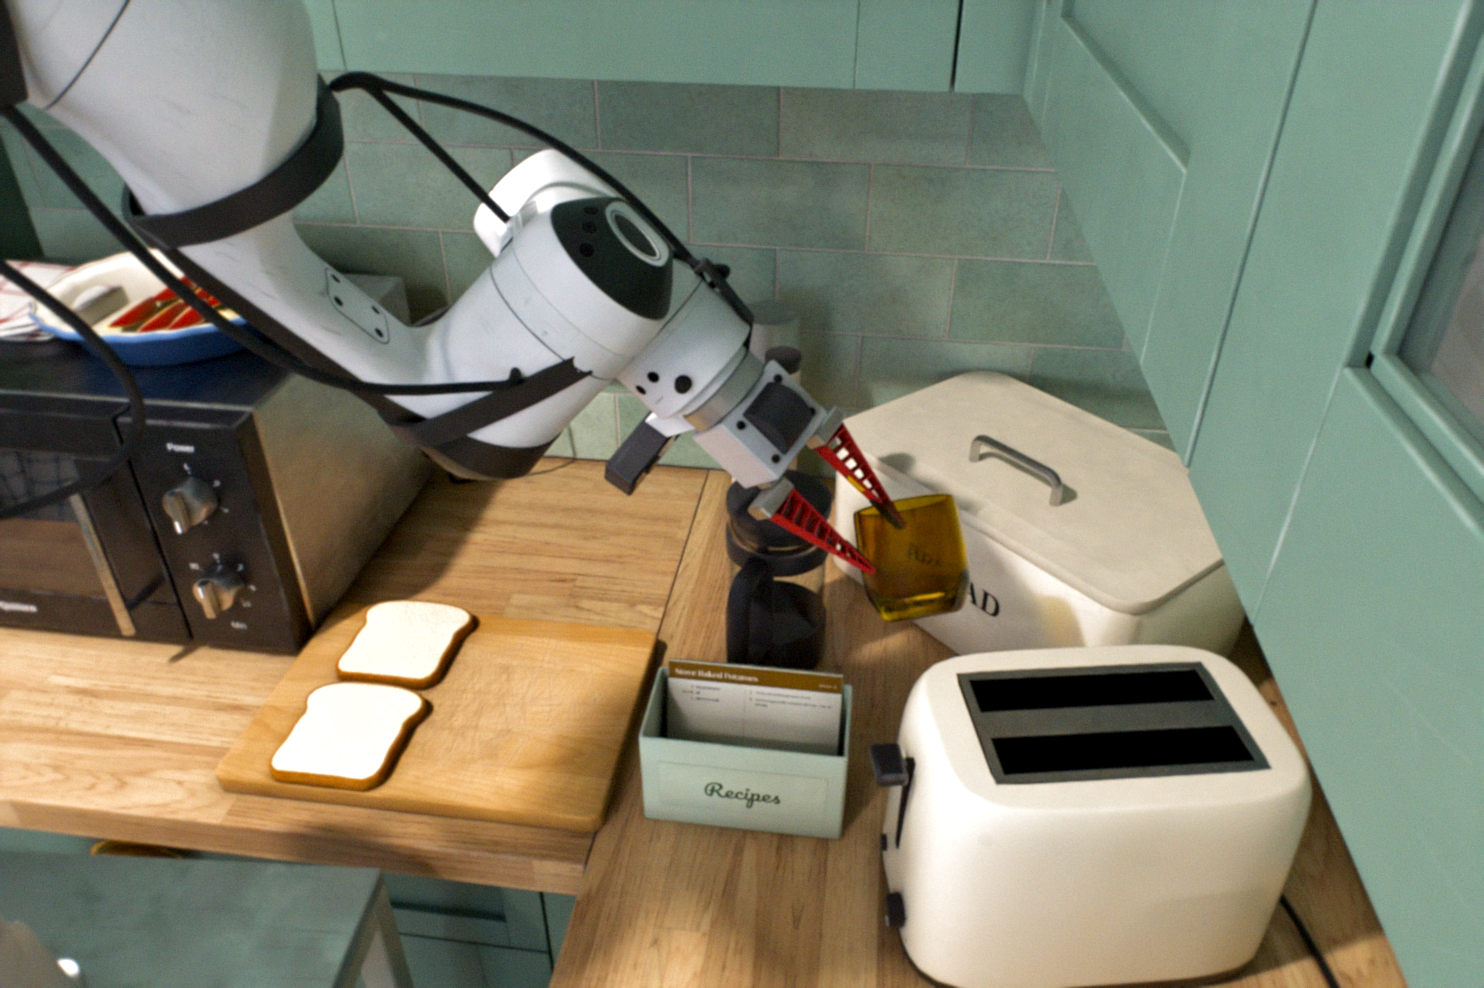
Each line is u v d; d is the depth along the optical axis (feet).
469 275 4.093
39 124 3.994
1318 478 0.723
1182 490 3.270
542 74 2.601
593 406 4.335
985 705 2.486
